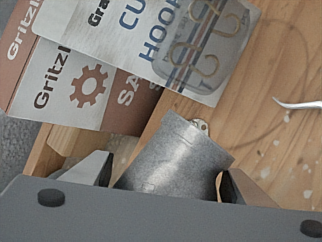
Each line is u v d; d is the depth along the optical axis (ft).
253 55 1.085
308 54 1.005
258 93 1.066
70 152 1.366
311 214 0.316
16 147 1.584
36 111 0.920
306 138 0.985
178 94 1.192
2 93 0.879
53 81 0.918
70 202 0.285
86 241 0.240
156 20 0.941
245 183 0.562
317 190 0.953
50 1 0.808
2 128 1.484
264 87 1.059
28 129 1.592
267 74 1.058
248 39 1.093
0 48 0.907
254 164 1.048
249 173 1.052
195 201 0.316
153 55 0.971
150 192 0.552
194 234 0.267
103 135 1.459
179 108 1.185
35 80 0.877
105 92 1.070
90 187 0.314
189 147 0.551
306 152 0.980
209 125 1.129
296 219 0.304
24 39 0.861
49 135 1.388
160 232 0.264
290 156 1.001
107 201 0.296
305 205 0.964
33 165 1.490
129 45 0.933
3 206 0.262
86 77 0.992
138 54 0.952
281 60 1.042
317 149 0.966
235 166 1.075
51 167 1.561
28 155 1.653
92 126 1.095
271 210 0.316
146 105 1.236
